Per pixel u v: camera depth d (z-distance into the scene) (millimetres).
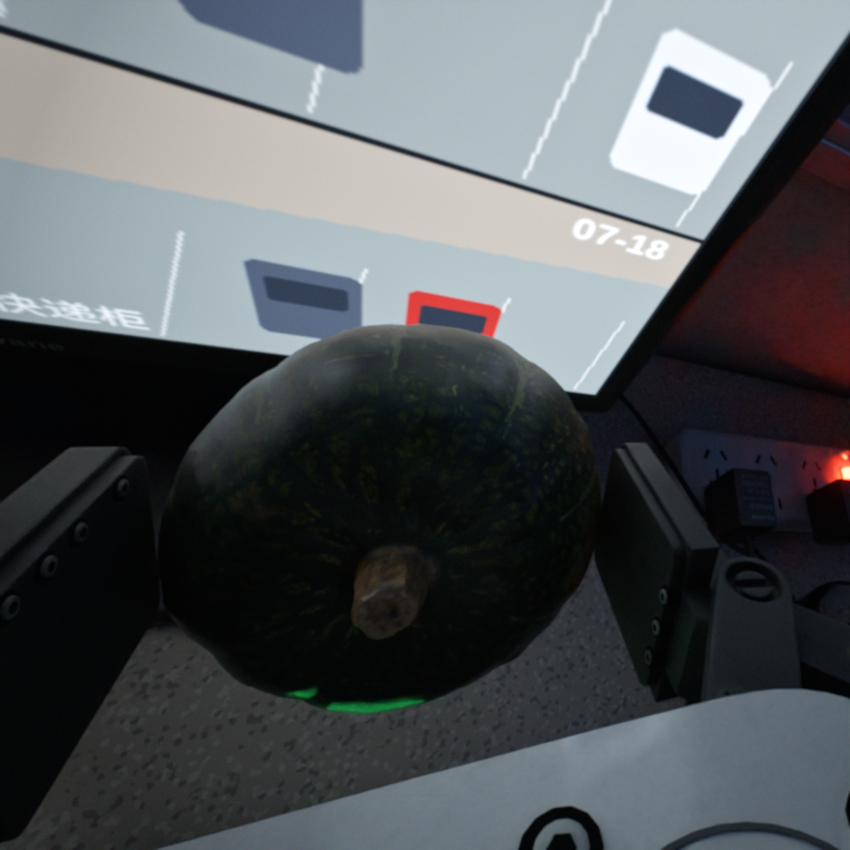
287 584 79
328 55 113
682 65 125
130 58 109
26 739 59
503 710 270
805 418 486
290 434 78
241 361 201
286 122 124
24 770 59
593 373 241
